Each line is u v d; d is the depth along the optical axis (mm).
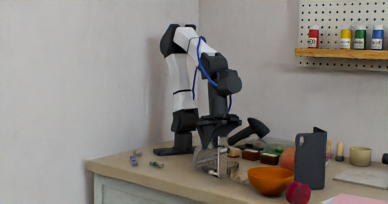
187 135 1697
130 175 1478
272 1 1839
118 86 1744
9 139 1432
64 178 1599
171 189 1379
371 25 1586
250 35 1912
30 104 1475
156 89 1899
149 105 1877
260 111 1917
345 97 1700
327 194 1287
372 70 1634
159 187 1408
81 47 1602
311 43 1649
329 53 1576
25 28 1438
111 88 1720
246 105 1954
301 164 1304
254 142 1905
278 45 1841
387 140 1626
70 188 1621
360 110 1672
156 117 1914
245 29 1923
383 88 1618
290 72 1821
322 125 1763
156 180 1412
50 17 1501
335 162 1618
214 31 2016
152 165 1548
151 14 1839
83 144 1646
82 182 1658
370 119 1654
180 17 1969
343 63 1655
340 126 1721
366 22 1595
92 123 1668
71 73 1581
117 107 1750
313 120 1782
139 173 1458
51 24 1506
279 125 1871
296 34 1791
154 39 1865
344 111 1707
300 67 1794
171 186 1378
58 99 1552
